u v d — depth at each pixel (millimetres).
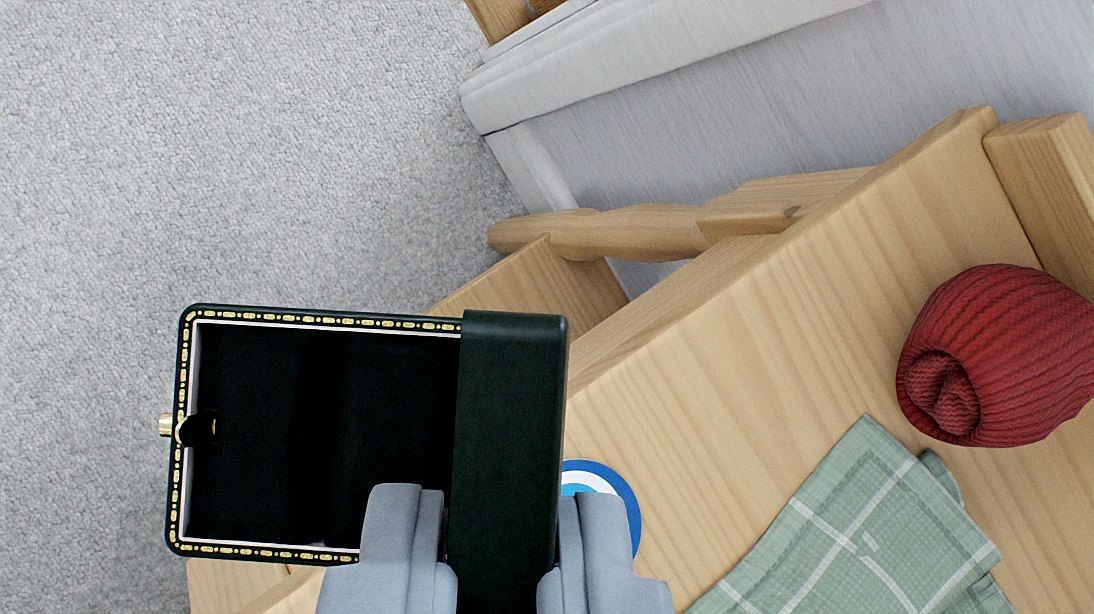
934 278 539
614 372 495
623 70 875
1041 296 495
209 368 221
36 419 1171
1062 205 517
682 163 928
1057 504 566
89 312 1181
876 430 530
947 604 529
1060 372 484
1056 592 569
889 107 653
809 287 520
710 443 509
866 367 530
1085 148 499
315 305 1247
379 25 1252
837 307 524
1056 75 531
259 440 219
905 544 526
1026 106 560
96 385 1186
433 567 157
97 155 1175
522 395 160
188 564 668
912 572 524
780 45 711
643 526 502
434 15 1269
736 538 515
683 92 856
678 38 774
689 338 504
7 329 1159
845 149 716
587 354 658
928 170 535
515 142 1211
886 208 529
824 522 522
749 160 830
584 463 489
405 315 219
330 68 1239
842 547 520
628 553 166
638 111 943
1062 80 530
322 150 1241
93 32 1168
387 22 1255
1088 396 502
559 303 1076
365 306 1263
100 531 1195
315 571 466
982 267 513
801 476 523
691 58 775
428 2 1267
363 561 157
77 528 1188
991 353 476
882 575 520
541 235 1079
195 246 1208
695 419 506
